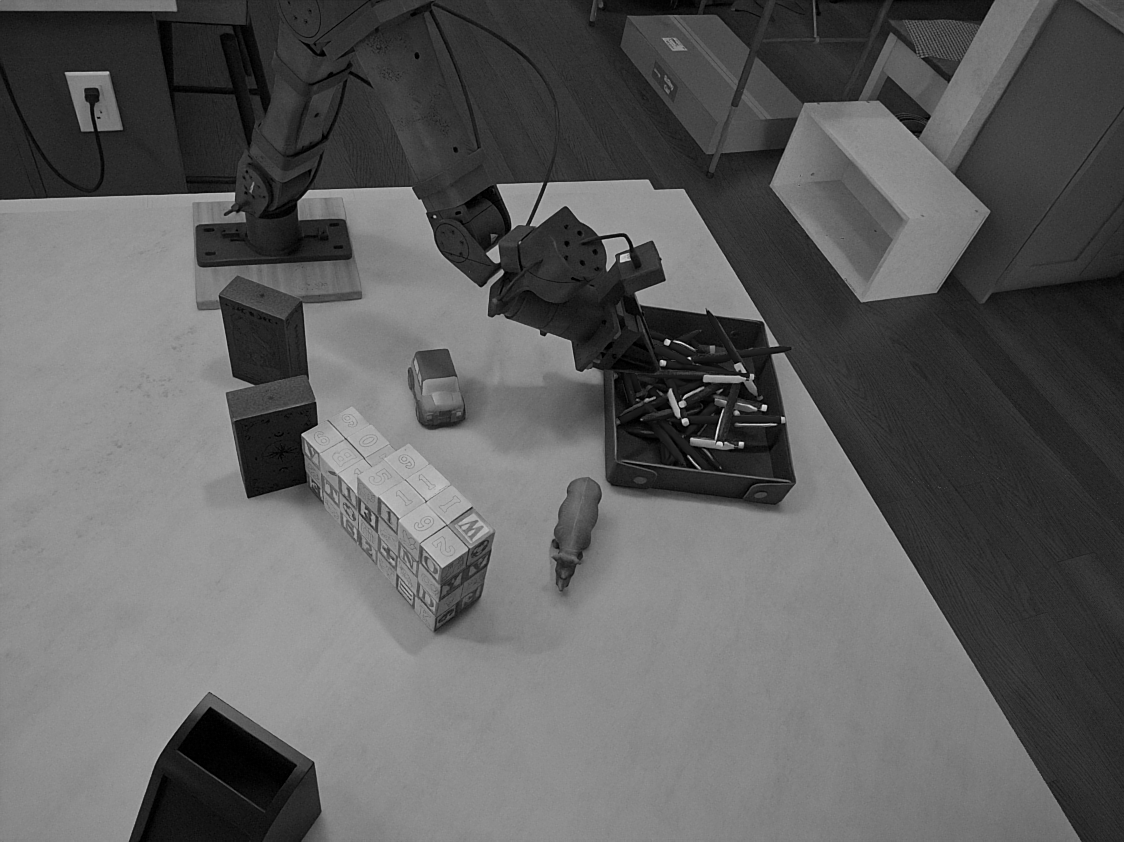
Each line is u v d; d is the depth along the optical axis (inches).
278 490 34.68
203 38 119.56
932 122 107.72
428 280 44.35
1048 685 73.30
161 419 36.03
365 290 43.11
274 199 38.99
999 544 82.69
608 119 122.70
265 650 30.31
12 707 27.75
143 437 35.30
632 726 30.64
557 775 29.11
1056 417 96.12
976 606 77.49
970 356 100.75
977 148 104.75
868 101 111.65
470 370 40.69
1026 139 98.25
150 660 29.44
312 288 41.73
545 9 142.56
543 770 29.15
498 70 126.82
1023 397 97.46
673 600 34.28
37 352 37.28
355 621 31.56
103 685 28.65
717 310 46.49
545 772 29.11
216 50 118.06
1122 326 109.69
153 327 39.28
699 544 36.26
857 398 92.92
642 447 39.11
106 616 30.19
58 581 30.74
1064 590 80.29
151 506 33.30
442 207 32.78
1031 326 106.54
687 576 35.13
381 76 30.64
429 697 30.16
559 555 32.64
